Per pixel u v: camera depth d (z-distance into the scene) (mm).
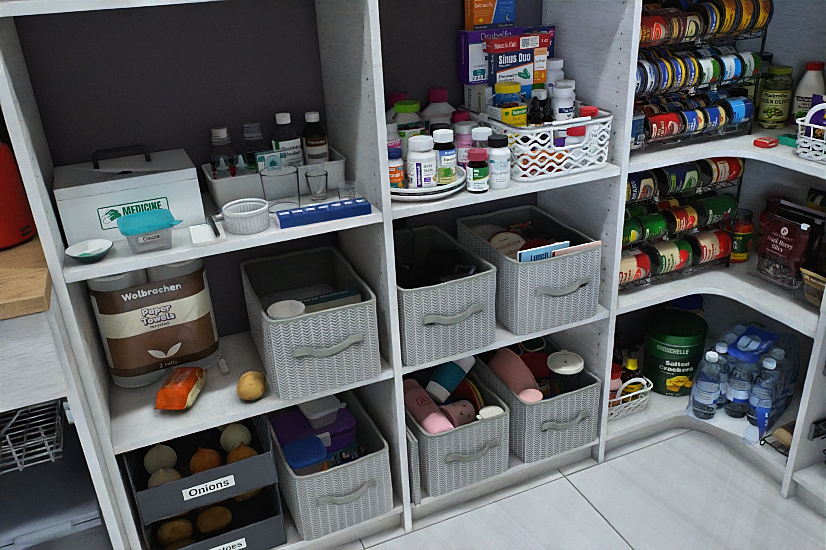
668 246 1897
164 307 1546
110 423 1459
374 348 1545
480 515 1853
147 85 1500
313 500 1632
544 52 1690
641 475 1960
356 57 1389
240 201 1417
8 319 1124
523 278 1644
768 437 1942
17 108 1136
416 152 1458
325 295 1589
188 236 1374
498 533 1793
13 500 1405
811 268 1860
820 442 1811
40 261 1247
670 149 1761
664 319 2138
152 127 1535
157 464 1612
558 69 1718
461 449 1762
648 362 2147
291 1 1552
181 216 1407
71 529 1340
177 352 1597
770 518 1792
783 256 1841
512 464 1895
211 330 1634
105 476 1353
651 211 1930
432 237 1899
